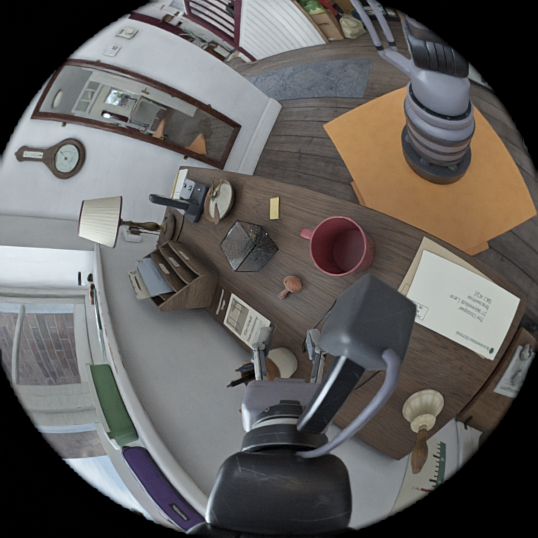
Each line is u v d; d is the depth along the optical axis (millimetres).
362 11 112
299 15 747
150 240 995
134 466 134
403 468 180
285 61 1404
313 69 1195
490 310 156
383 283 53
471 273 186
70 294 535
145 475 127
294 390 100
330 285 348
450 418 159
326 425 57
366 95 947
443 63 76
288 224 411
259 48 1426
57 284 501
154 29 421
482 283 171
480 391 275
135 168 935
